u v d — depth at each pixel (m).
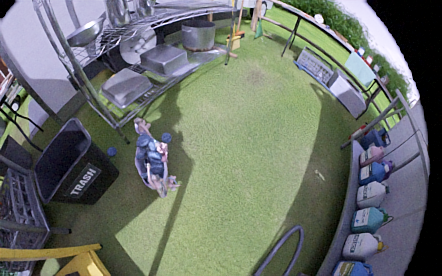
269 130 0.942
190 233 0.723
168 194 0.797
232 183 0.815
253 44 1.477
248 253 0.675
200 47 0.945
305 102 1.076
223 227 0.732
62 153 0.585
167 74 0.863
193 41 0.897
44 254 0.272
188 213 0.761
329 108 1.083
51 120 1.049
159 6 0.572
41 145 0.944
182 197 0.791
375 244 0.224
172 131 0.936
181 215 0.757
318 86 1.218
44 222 0.508
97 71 0.914
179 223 0.742
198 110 0.997
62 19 0.352
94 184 0.658
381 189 0.331
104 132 0.950
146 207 0.771
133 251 0.684
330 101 1.134
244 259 0.664
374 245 0.227
